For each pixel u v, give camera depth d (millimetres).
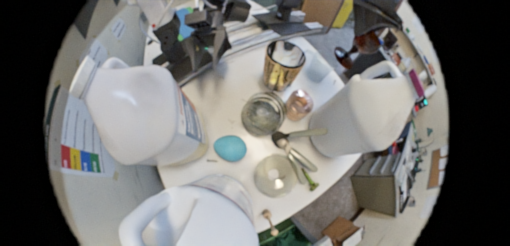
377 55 828
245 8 230
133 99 95
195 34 208
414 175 382
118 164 239
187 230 69
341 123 188
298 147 313
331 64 1648
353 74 1412
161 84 135
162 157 163
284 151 310
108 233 74
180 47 294
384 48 711
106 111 72
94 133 168
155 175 413
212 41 251
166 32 206
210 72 371
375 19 72
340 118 189
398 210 357
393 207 439
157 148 128
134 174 296
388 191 560
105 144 88
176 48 280
